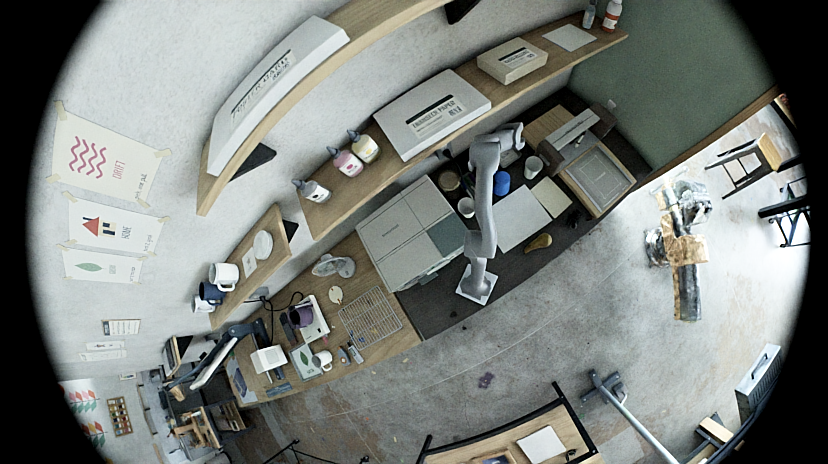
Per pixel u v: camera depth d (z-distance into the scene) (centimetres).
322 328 101.3
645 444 72.9
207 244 56.1
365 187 54.8
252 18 20.6
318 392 183.9
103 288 29.2
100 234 22.4
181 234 45.2
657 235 111.2
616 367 108.5
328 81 40.8
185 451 155.3
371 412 162.5
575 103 87.1
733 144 82.6
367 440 156.0
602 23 39.2
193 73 21.2
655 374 92.1
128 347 55.8
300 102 41.3
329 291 109.1
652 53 37.1
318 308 107.8
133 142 20.1
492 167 44.2
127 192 24.5
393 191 101.0
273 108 22.7
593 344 120.8
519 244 85.3
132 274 37.6
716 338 71.3
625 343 110.7
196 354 133.1
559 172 82.3
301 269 116.5
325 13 26.9
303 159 56.4
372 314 99.5
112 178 19.7
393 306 97.1
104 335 36.3
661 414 77.0
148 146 23.3
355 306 99.5
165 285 53.1
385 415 158.1
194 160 34.1
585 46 42.4
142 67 13.3
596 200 74.4
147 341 66.7
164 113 22.0
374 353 94.9
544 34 47.6
